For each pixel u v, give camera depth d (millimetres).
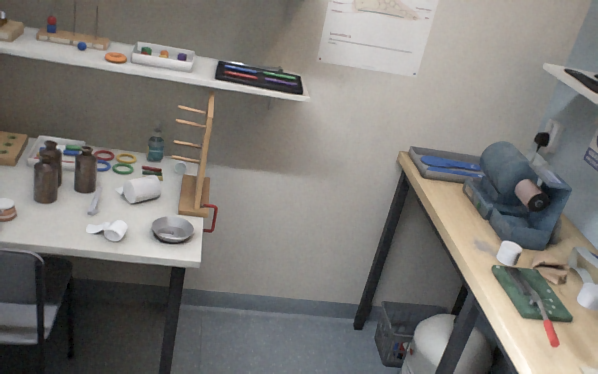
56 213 1864
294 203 2540
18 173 2020
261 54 2215
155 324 2586
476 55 2319
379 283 2804
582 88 1873
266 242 2618
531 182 1968
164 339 1985
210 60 2170
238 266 2661
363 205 2586
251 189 2482
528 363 1440
